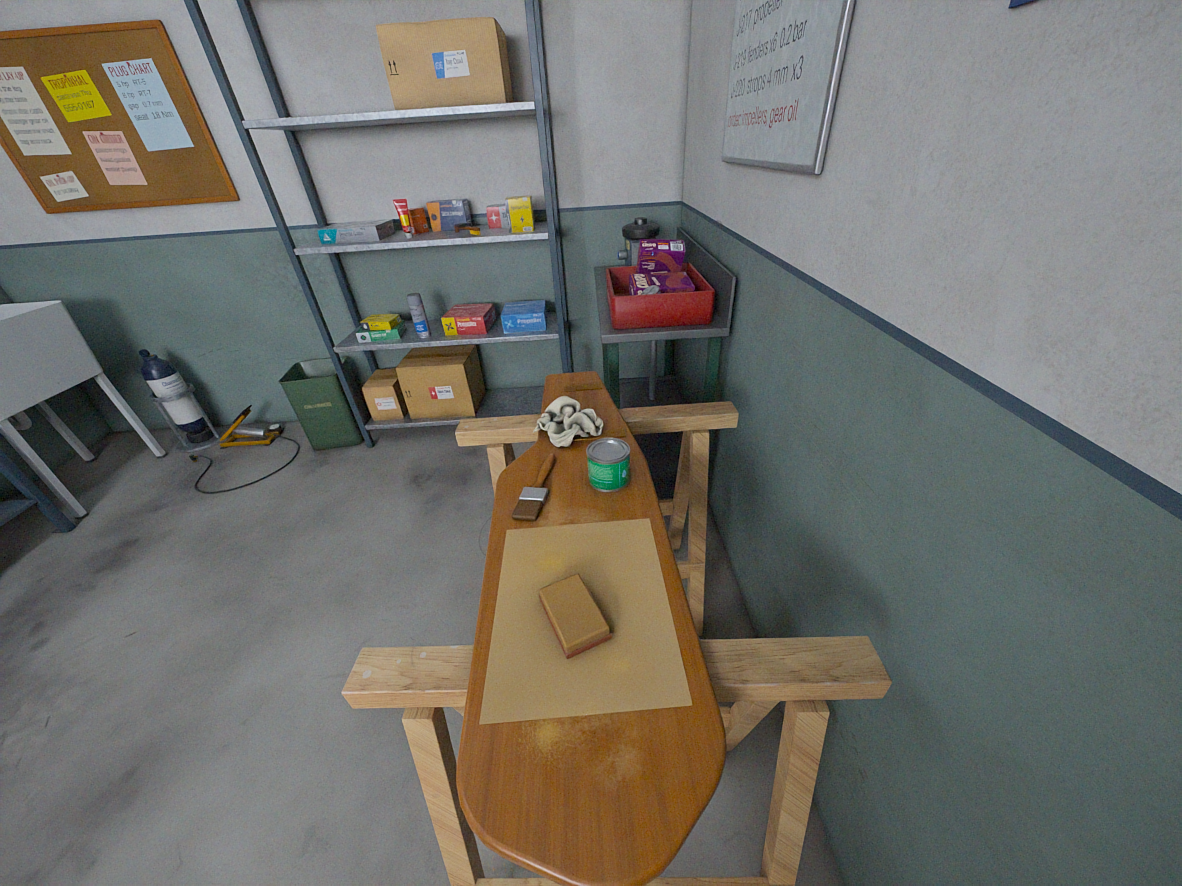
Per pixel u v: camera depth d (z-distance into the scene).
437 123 1.973
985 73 0.513
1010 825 0.538
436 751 0.655
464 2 1.757
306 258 2.270
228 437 2.673
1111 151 0.395
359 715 1.303
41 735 1.301
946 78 0.568
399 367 2.286
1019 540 0.506
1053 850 0.486
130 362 2.557
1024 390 0.490
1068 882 0.471
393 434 2.599
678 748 0.520
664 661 0.607
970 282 0.551
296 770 1.193
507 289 2.384
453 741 1.232
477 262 2.304
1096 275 0.413
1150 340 0.376
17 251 2.214
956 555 0.598
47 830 1.110
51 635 1.584
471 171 2.078
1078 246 0.427
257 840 1.073
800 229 0.983
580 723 0.548
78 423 2.618
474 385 2.434
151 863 1.047
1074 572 0.448
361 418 2.389
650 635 0.640
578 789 0.492
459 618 1.555
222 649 1.504
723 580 1.628
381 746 1.231
